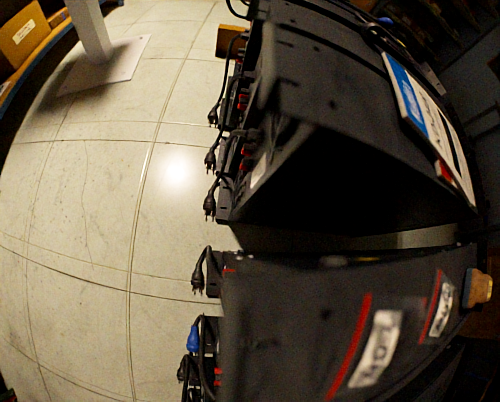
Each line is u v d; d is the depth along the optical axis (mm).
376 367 66
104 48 536
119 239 509
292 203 284
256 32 263
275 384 70
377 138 109
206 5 861
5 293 353
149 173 563
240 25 822
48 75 572
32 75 555
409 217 262
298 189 220
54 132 530
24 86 533
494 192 515
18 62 314
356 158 128
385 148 108
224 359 59
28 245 433
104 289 469
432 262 103
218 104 639
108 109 585
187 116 623
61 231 475
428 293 97
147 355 446
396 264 94
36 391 253
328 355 77
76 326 418
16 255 409
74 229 487
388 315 77
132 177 552
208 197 546
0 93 299
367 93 126
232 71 704
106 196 527
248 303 77
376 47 178
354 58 146
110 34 685
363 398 71
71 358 378
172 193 562
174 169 578
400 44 220
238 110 522
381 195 191
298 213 346
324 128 104
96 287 465
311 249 594
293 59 117
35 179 483
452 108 194
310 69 117
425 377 100
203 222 560
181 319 492
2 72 274
